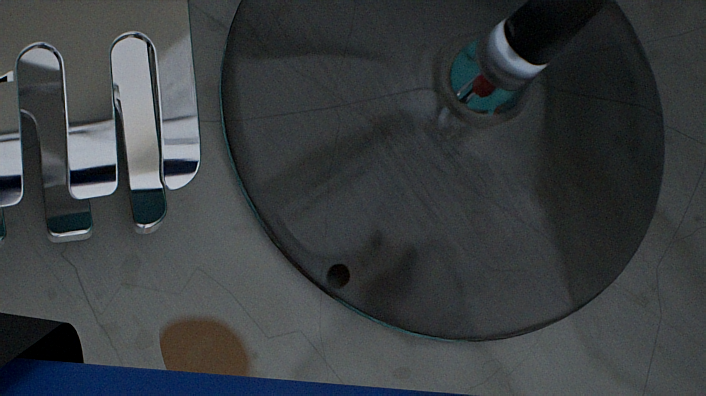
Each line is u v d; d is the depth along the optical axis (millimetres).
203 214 254
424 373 258
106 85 224
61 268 247
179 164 226
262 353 252
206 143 256
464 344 260
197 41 258
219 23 260
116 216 250
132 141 249
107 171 224
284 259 256
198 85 257
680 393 268
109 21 225
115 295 248
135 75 252
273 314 254
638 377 267
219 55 259
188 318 250
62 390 60
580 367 265
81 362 68
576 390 264
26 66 248
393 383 256
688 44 281
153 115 251
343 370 255
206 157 255
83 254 248
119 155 252
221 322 251
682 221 274
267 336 253
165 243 251
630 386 266
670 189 275
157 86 226
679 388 268
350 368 255
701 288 273
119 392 60
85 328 246
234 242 254
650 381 267
